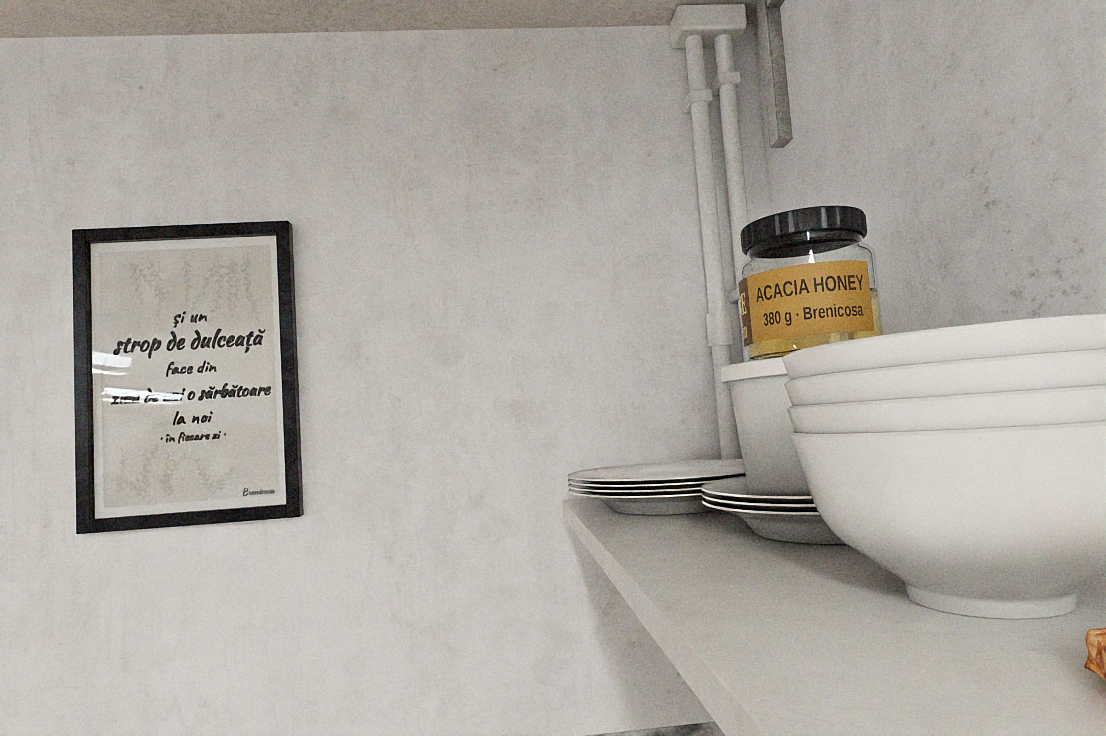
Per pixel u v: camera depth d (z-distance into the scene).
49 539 0.731
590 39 0.826
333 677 0.742
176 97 0.781
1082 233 0.398
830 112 0.673
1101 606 0.277
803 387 0.296
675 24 0.803
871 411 0.262
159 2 0.727
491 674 0.755
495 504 0.771
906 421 0.253
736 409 0.485
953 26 0.494
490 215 0.798
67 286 0.754
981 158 0.474
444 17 0.788
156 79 0.781
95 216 0.763
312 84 0.794
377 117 0.797
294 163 0.785
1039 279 0.431
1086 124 0.391
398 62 0.805
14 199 0.757
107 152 0.769
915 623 0.272
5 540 0.727
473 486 0.771
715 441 0.797
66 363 0.747
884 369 0.258
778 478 0.449
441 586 0.759
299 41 0.797
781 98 0.760
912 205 0.553
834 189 0.674
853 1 0.620
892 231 0.583
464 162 0.801
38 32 0.765
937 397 0.246
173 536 0.741
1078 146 0.397
